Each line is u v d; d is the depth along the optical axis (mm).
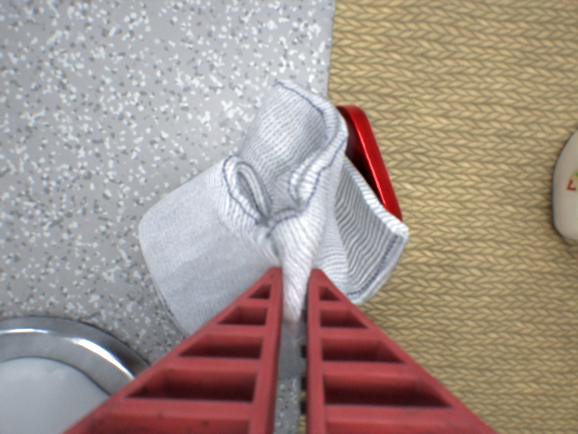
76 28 181
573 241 208
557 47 194
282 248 102
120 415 66
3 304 195
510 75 194
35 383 169
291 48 189
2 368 177
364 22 187
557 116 199
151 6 182
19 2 178
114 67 185
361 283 155
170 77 187
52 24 181
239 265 132
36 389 166
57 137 187
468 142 197
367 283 154
